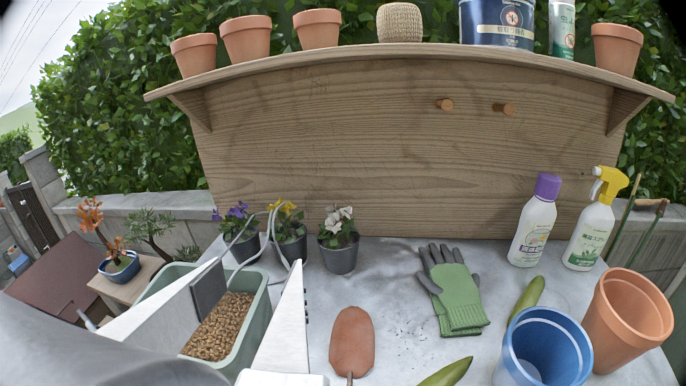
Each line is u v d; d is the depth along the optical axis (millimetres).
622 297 273
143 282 818
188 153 831
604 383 230
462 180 531
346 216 481
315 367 372
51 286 768
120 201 924
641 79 394
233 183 654
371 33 576
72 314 769
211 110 551
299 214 570
